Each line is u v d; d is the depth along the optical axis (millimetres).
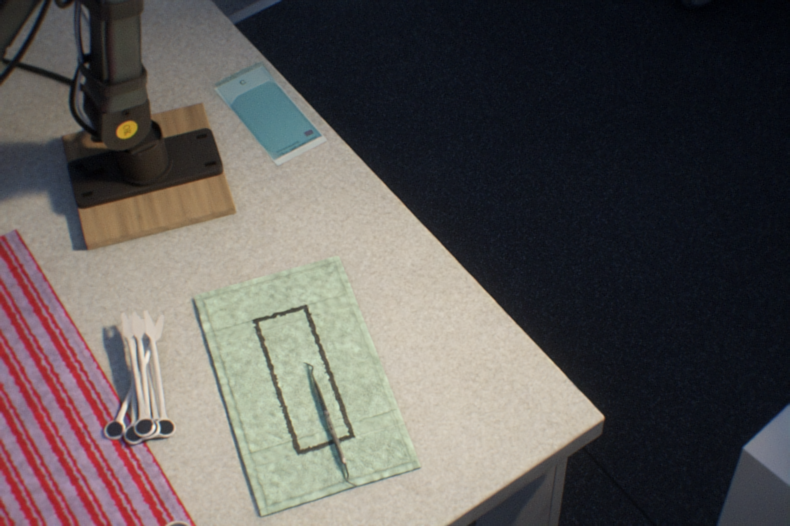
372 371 1683
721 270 2877
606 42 3251
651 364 2751
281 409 1655
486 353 1699
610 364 2753
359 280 1764
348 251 1791
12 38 1567
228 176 1865
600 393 2716
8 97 1954
